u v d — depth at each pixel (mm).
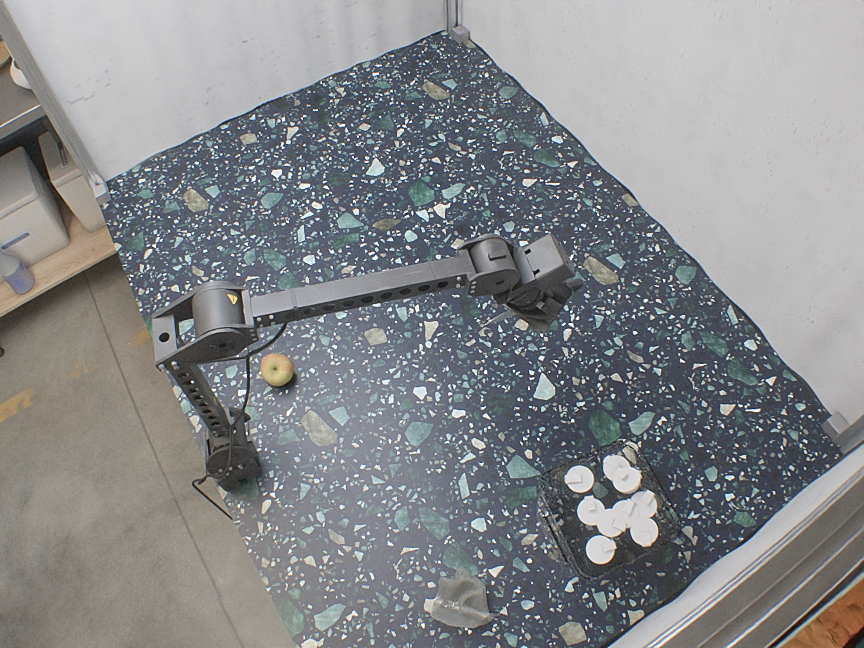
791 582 362
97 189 1726
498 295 1019
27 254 2250
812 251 1225
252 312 915
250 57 1758
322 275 1597
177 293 1590
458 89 1898
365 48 1938
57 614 1882
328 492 1339
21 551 1981
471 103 1867
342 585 1247
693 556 1242
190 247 1656
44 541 1999
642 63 1399
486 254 967
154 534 2010
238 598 1909
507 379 1447
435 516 1308
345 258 1619
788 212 1233
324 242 1645
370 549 1280
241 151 1812
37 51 1394
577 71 1631
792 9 988
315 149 1802
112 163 1756
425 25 1989
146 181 1777
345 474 1357
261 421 1420
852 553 359
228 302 906
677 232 1584
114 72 1562
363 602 1230
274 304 923
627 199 1678
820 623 1334
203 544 1992
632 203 1671
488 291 989
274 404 1438
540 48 1719
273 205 1710
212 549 1984
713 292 1534
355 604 1229
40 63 1422
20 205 2080
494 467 1352
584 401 1414
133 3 1443
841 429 1314
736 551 1126
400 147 1792
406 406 1425
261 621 1875
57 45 1410
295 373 1473
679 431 1371
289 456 1379
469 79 1918
